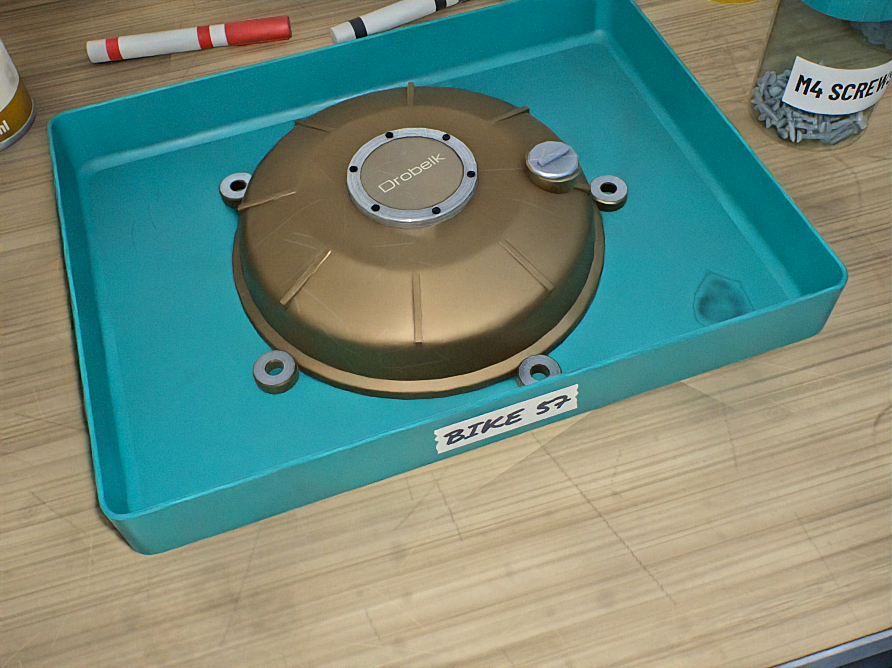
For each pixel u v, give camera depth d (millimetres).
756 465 433
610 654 384
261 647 391
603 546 412
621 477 431
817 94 516
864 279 495
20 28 650
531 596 400
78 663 390
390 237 454
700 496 424
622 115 572
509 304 442
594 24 611
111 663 389
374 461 413
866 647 390
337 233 458
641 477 431
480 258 447
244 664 387
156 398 462
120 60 625
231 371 470
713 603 395
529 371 453
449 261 445
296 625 396
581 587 401
